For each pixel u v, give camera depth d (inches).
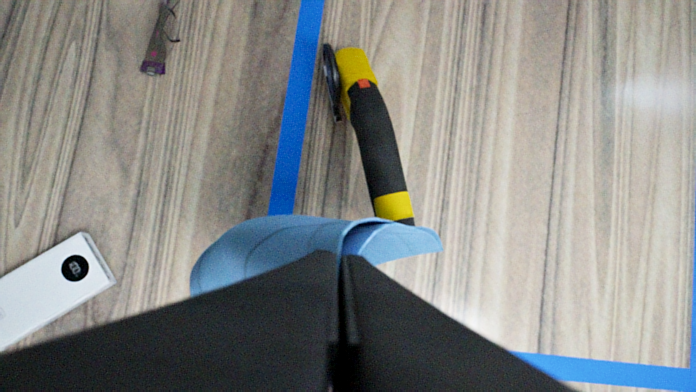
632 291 23.90
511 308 23.04
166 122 22.27
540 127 24.49
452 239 23.15
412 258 22.79
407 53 24.16
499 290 23.09
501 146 24.09
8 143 21.30
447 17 24.69
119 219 21.45
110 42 22.46
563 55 25.21
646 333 23.69
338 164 22.97
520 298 23.16
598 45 25.55
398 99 23.77
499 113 24.32
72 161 21.53
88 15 22.50
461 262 23.05
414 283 22.64
